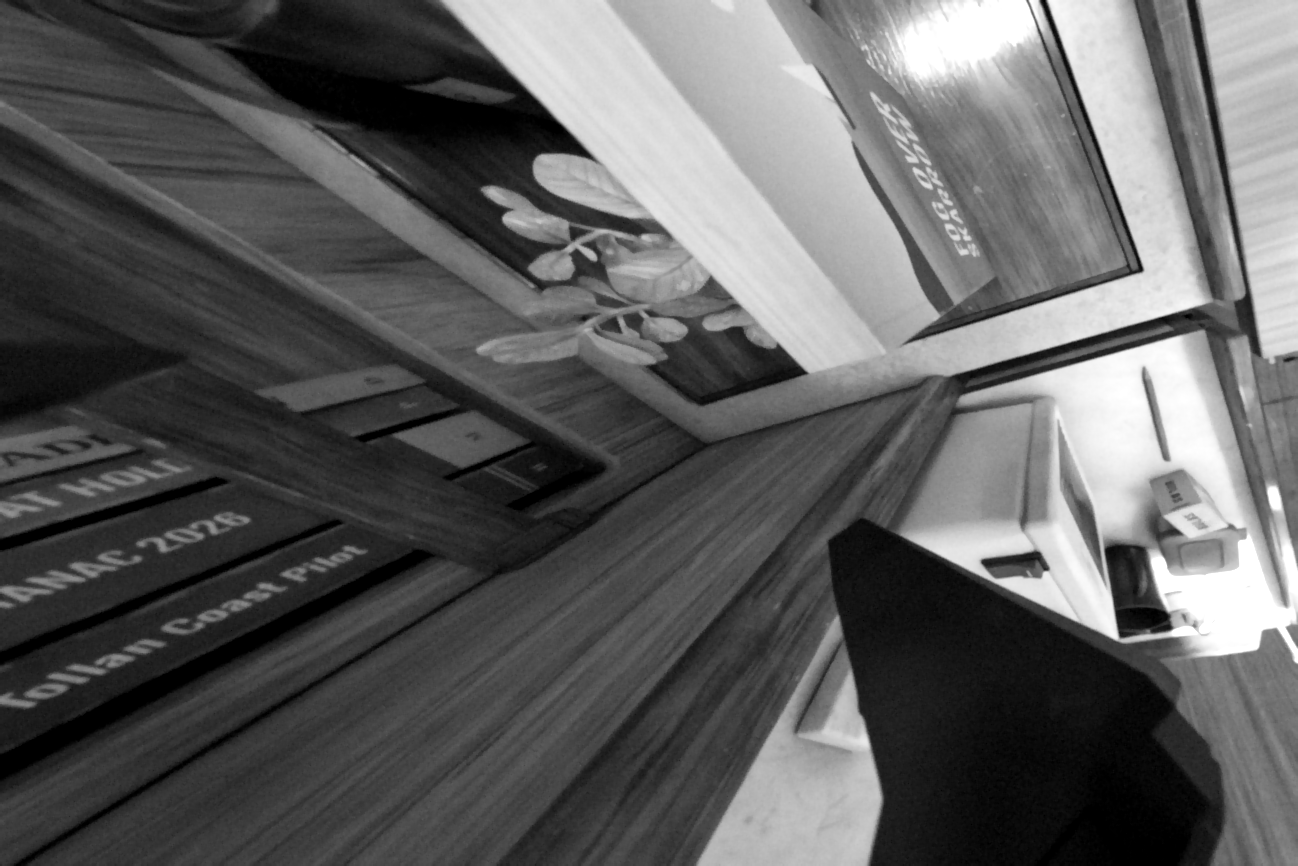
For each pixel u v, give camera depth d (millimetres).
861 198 105
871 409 298
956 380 329
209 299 210
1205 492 386
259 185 204
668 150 62
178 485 173
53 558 148
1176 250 255
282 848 95
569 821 74
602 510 270
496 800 89
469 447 249
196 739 142
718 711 96
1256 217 254
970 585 76
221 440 162
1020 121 211
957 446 259
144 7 110
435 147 213
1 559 141
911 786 58
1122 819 51
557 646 138
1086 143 218
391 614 185
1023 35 190
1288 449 1464
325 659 168
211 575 178
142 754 135
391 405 232
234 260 198
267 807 109
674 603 140
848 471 186
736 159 65
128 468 166
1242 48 203
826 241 81
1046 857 53
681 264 193
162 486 170
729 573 147
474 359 246
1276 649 1014
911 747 61
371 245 229
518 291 262
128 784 131
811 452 248
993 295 271
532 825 75
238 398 169
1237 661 1016
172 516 168
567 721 104
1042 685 64
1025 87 203
